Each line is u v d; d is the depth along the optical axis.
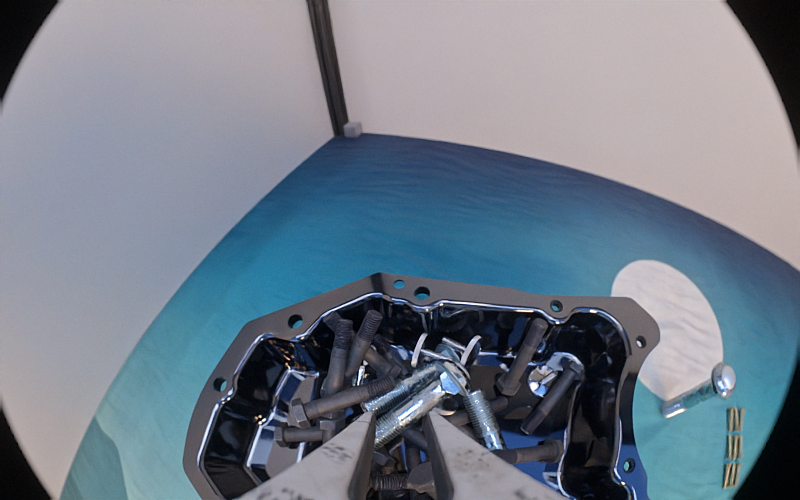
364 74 0.478
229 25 0.267
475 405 0.179
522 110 0.412
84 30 0.100
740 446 0.088
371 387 0.183
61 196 0.151
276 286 0.321
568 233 0.335
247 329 0.208
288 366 0.237
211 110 0.306
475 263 0.318
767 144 0.155
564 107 0.372
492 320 0.213
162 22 0.182
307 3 0.364
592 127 0.370
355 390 0.180
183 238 0.326
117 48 0.150
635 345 0.161
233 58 0.301
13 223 0.098
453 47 0.380
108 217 0.214
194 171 0.315
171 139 0.267
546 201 0.381
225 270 0.347
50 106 0.106
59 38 0.077
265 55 0.349
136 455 0.173
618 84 0.296
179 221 0.313
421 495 0.147
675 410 0.147
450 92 0.445
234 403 0.175
